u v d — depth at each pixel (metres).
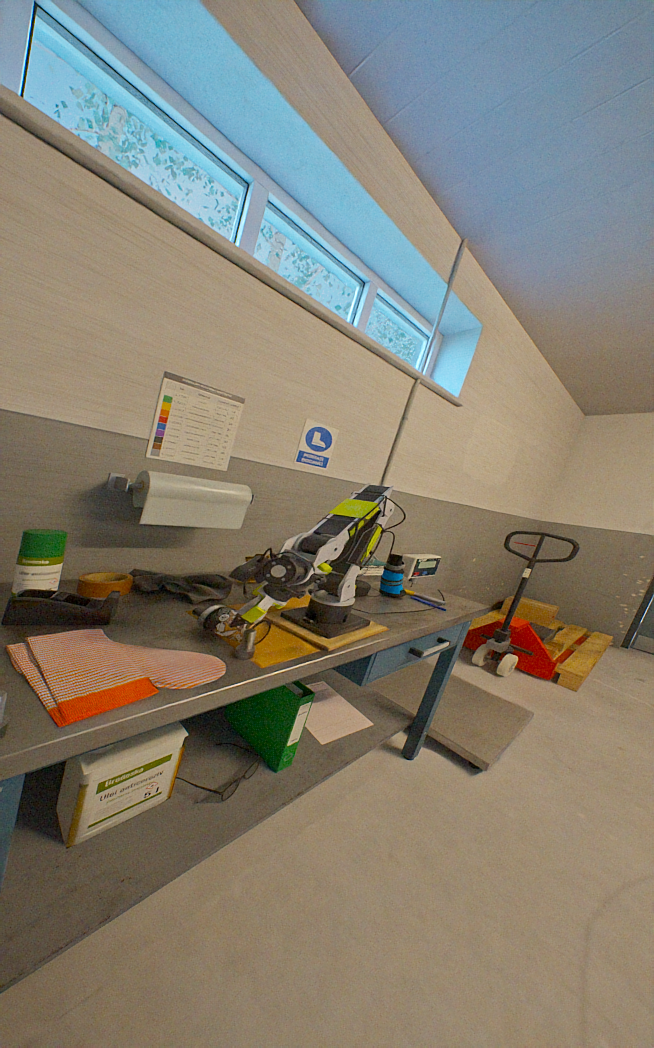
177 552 0.986
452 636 1.078
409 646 0.892
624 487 2.882
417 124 0.966
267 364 0.985
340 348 1.133
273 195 1.035
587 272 1.418
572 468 3.146
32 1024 0.535
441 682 1.159
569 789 1.187
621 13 0.709
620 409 2.847
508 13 0.731
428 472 1.717
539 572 3.238
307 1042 0.556
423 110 0.930
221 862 0.802
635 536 2.803
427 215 1.196
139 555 0.919
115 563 0.886
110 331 0.732
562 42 0.763
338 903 0.754
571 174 1.041
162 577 0.830
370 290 1.375
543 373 2.244
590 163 1.002
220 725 1.054
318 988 0.619
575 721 1.624
